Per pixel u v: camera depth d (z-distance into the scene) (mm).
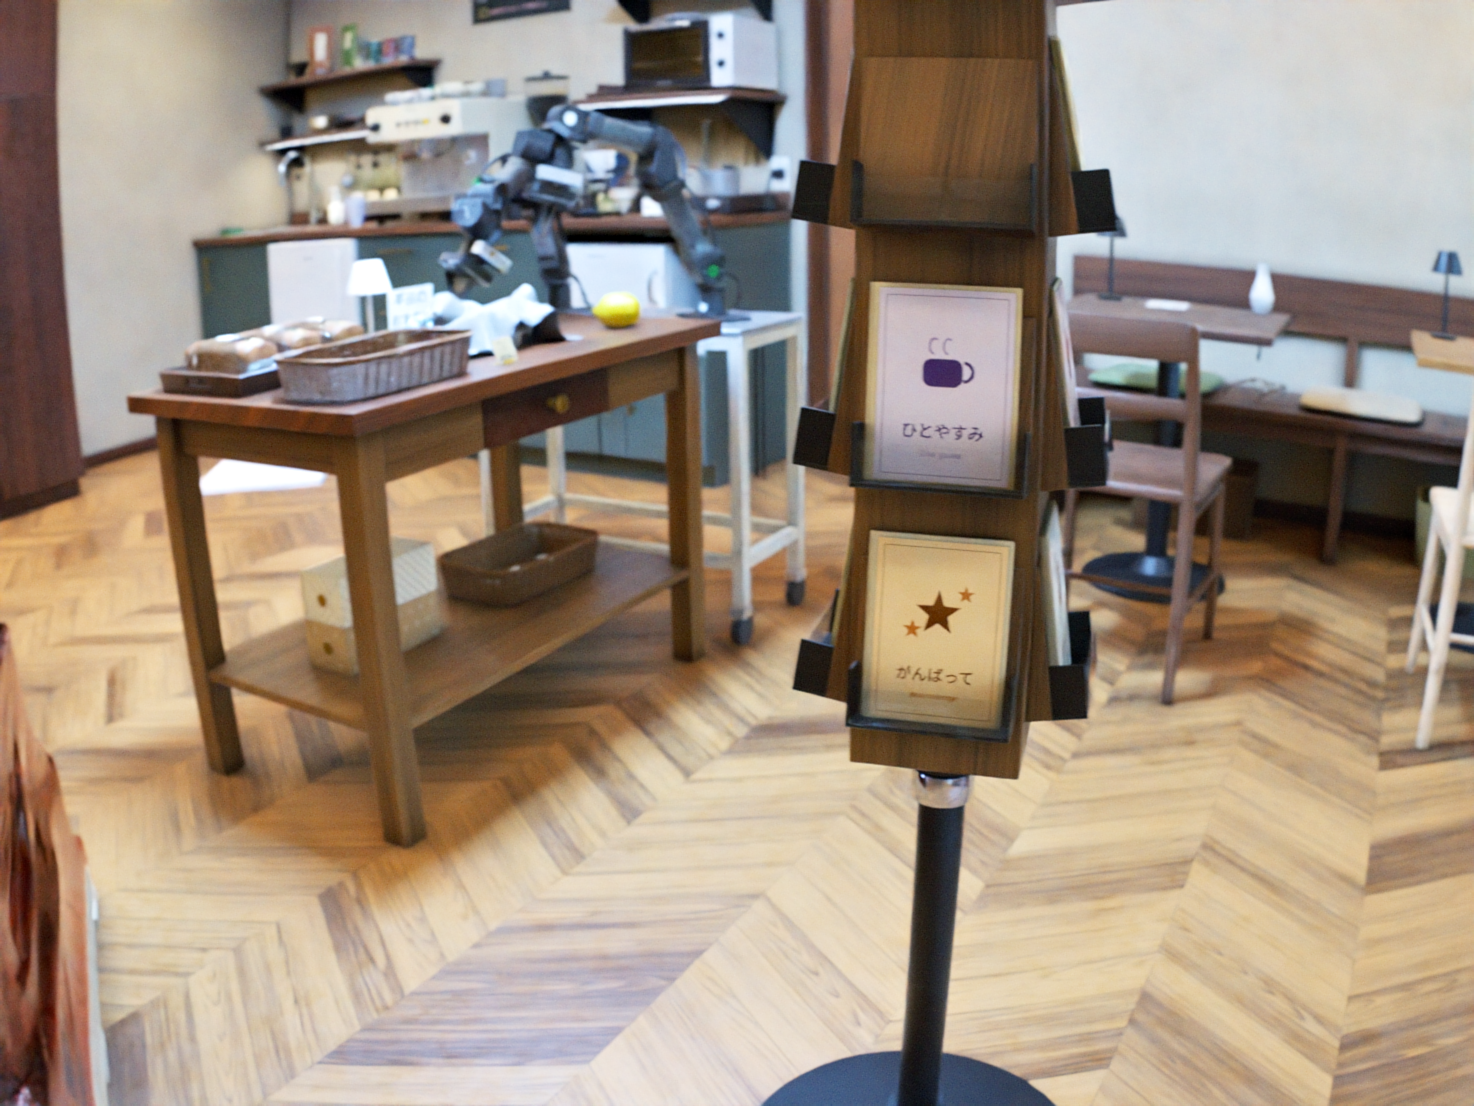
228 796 2143
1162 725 2397
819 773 2253
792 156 4269
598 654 2806
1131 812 2074
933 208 895
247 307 5004
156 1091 1367
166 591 3245
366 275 2333
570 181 2421
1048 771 2234
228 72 5016
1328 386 3502
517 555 2729
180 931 1721
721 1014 1592
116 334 4791
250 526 3851
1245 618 2951
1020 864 1933
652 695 2591
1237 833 1981
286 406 1789
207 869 1899
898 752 1066
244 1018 1535
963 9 858
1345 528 3681
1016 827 2046
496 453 2862
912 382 946
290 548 3611
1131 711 2465
